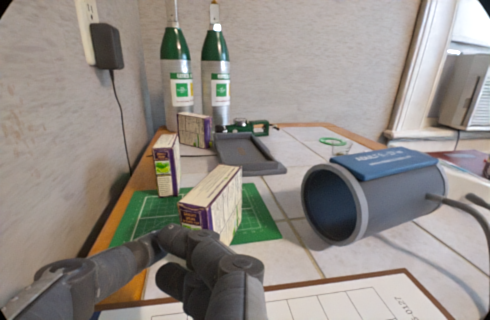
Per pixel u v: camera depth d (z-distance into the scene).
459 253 0.233
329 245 0.241
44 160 0.226
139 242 0.122
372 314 0.168
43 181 0.223
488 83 0.930
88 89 0.330
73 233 0.270
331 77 0.885
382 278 0.198
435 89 0.991
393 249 0.237
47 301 0.069
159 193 0.308
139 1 0.668
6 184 0.177
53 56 0.249
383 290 0.187
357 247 0.239
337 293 0.184
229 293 0.066
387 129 1.038
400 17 0.847
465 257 0.228
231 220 0.228
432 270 0.212
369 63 0.894
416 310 0.171
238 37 0.762
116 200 0.419
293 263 0.217
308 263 0.217
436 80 0.969
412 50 0.894
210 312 0.062
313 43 0.820
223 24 0.738
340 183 0.292
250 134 0.561
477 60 0.937
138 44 0.656
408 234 0.260
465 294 0.187
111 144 0.410
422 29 0.857
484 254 0.231
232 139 0.551
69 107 0.277
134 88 0.589
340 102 0.935
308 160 0.470
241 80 0.819
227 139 0.550
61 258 0.243
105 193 0.371
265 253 0.228
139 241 0.124
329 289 0.187
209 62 0.588
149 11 0.683
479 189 0.309
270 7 0.746
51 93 0.243
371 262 0.220
